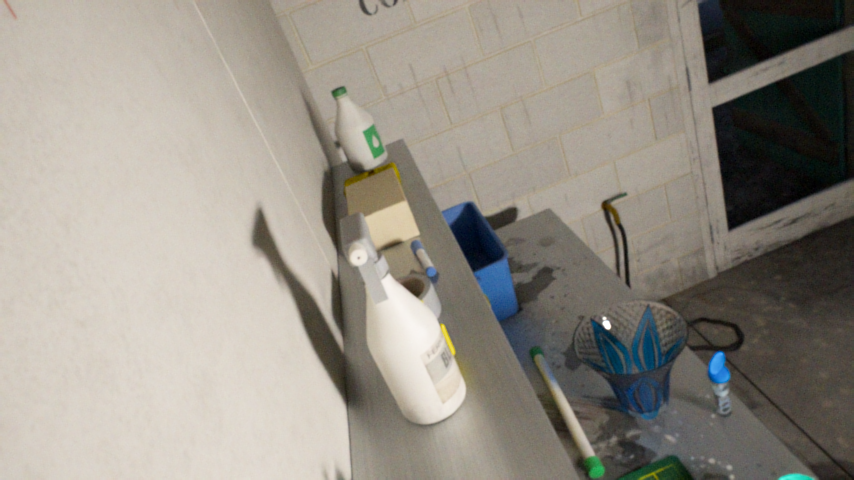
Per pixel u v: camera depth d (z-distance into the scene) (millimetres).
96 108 423
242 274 590
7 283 267
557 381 1383
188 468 352
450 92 2206
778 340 2358
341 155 2226
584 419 1259
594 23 2205
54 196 330
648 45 2284
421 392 674
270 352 578
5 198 289
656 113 2404
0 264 267
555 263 1815
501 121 2297
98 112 424
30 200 307
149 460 317
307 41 2039
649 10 2224
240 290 566
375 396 781
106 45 486
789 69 2442
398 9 2053
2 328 253
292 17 1998
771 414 2084
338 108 1578
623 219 2585
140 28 586
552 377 1364
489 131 2300
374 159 1613
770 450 1052
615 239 2620
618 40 2249
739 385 2238
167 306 409
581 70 2270
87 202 361
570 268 1764
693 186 2585
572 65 2255
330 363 794
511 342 1563
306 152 1382
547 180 2436
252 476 430
